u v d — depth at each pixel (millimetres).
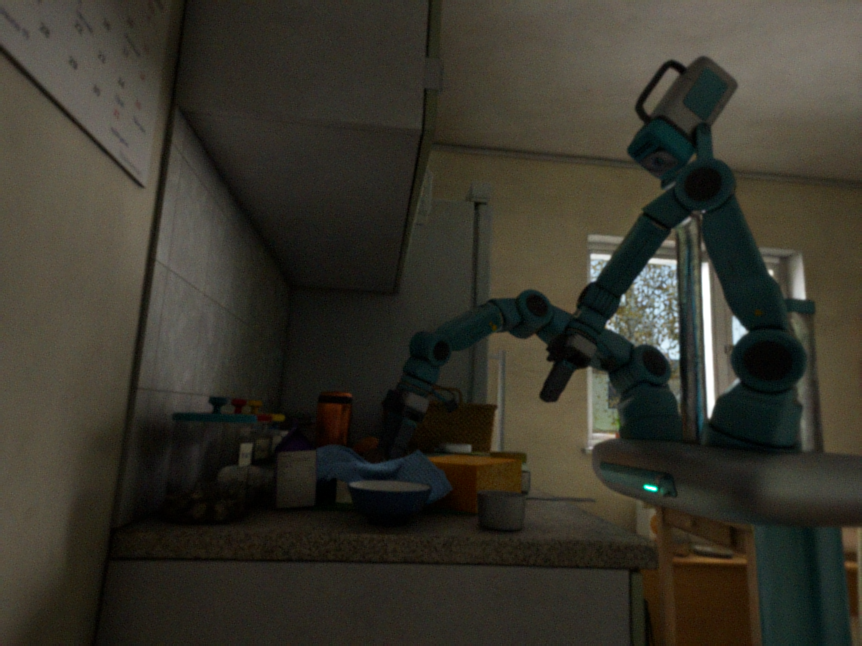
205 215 810
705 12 2027
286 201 971
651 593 2463
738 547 1905
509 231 3043
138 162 587
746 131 2810
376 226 1077
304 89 698
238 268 1015
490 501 681
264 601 594
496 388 2886
